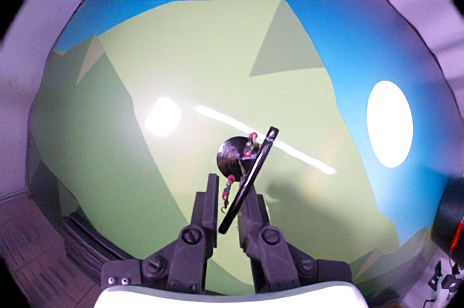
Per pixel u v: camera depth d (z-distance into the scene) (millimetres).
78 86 184
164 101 193
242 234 80
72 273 510
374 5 190
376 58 199
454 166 232
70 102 185
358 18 193
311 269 54
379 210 216
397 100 205
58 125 186
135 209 201
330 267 56
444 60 176
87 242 165
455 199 164
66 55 176
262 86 197
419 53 201
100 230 201
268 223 78
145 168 198
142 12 181
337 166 207
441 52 169
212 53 192
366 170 209
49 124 184
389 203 217
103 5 172
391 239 224
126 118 193
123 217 201
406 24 195
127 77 189
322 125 202
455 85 186
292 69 196
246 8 188
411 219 225
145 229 203
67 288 379
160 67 190
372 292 238
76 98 185
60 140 188
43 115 181
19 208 441
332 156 205
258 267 70
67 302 284
